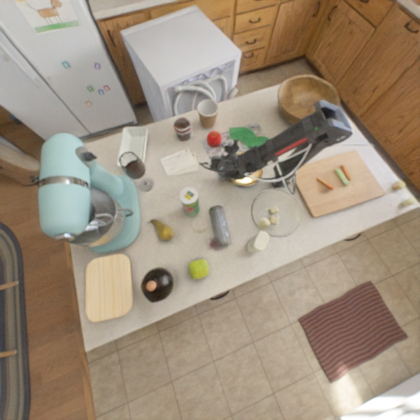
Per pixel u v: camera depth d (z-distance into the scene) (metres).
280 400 1.318
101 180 0.706
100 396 1.332
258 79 2.369
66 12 1.152
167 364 1.392
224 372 1.373
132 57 1.424
